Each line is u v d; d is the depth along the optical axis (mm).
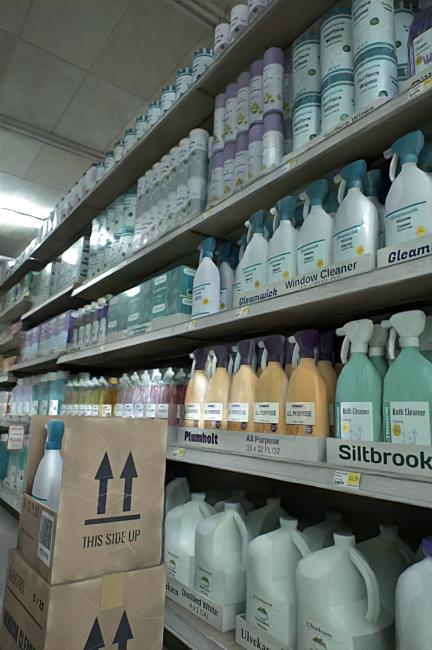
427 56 938
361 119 1008
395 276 826
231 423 1190
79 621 838
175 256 1839
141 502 956
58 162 5657
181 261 1896
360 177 1020
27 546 977
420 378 791
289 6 1339
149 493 970
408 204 878
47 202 6757
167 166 1903
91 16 3554
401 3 1171
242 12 1597
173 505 1465
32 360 2893
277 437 1038
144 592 925
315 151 1106
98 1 3423
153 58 3955
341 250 997
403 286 866
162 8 3466
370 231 958
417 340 831
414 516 1173
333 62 1170
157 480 986
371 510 1275
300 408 999
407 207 878
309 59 1263
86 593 853
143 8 3472
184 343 1640
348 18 1189
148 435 988
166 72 4113
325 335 1076
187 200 1688
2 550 2024
